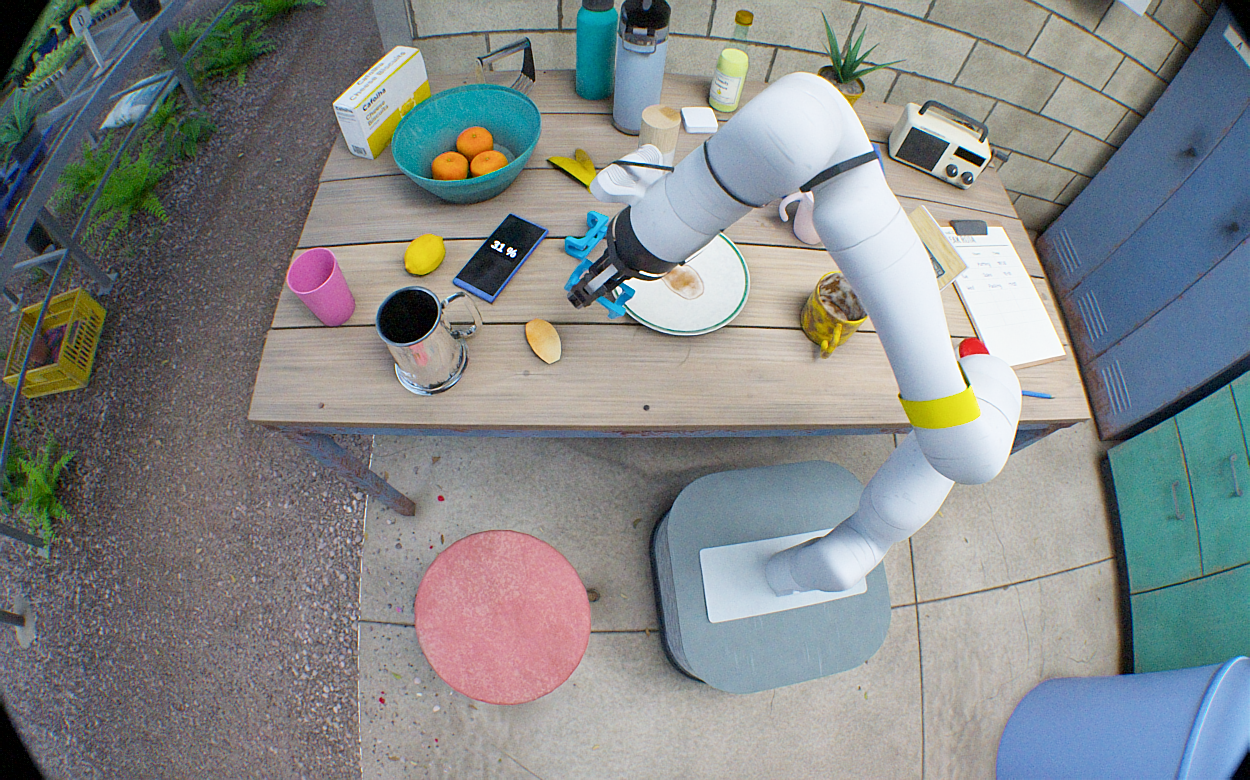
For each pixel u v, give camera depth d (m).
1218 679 0.584
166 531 1.250
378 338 0.742
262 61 2.115
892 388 0.778
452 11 1.188
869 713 1.243
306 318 0.746
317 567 1.281
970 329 0.837
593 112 0.954
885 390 0.775
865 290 0.403
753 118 0.339
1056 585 1.403
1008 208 0.979
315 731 1.108
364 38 2.180
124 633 1.097
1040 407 0.792
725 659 1.017
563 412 0.723
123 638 1.090
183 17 2.419
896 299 0.391
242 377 1.463
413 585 1.294
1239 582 0.823
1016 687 1.271
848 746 1.205
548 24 1.264
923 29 1.216
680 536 1.108
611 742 1.186
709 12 1.241
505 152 0.895
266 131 1.894
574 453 1.467
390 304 0.643
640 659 1.274
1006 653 1.314
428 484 1.399
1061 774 0.900
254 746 1.057
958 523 1.468
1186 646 0.984
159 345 1.477
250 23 2.300
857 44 0.897
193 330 1.511
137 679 1.048
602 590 1.335
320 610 1.236
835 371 0.780
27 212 0.746
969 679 1.283
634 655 1.277
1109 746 0.790
